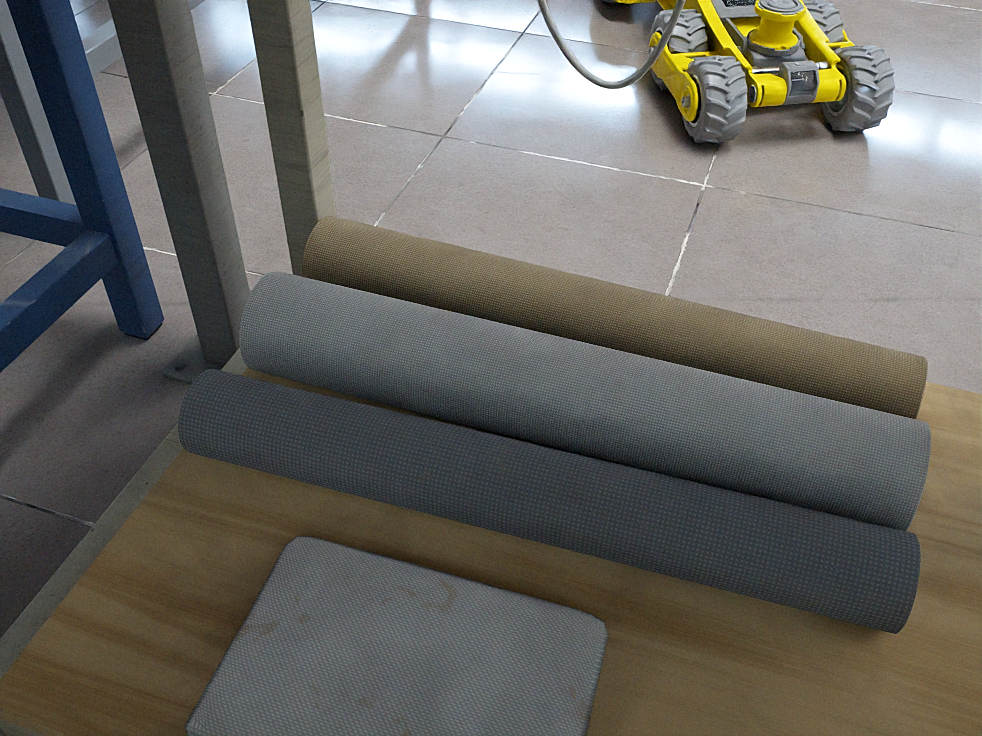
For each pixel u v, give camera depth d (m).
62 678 0.636
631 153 1.493
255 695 0.590
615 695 0.631
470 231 1.332
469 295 0.839
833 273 1.268
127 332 1.152
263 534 0.725
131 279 1.092
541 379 0.737
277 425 0.722
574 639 0.621
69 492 0.981
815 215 1.370
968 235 1.336
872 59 1.460
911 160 1.484
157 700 0.626
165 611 0.675
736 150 1.503
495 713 0.583
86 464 1.009
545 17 0.792
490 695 0.592
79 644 0.655
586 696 0.592
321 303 0.791
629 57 1.744
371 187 1.413
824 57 1.496
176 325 1.177
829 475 0.686
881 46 1.788
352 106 1.597
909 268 1.278
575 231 1.334
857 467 0.680
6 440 1.034
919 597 0.689
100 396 1.085
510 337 0.760
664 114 1.587
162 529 0.728
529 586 0.693
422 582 0.652
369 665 0.607
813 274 1.266
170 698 0.627
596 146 1.508
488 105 1.605
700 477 0.723
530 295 0.826
